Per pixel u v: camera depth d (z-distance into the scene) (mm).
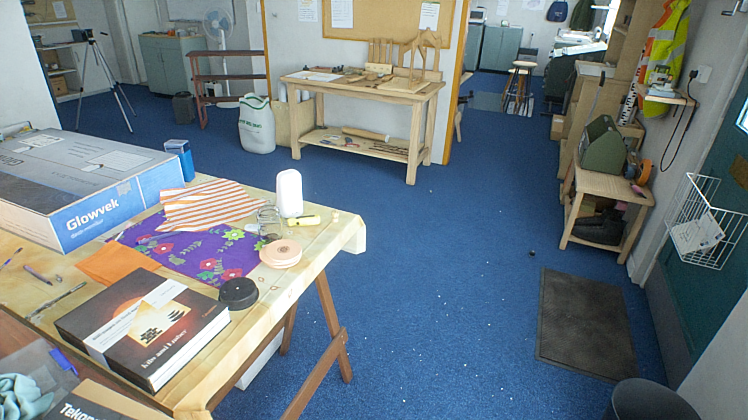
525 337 1816
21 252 1060
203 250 1103
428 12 3053
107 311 817
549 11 7277
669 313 1729
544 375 1632
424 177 3347
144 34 5026
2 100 1871
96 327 777
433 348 1746
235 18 4804
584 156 2422
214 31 4637
